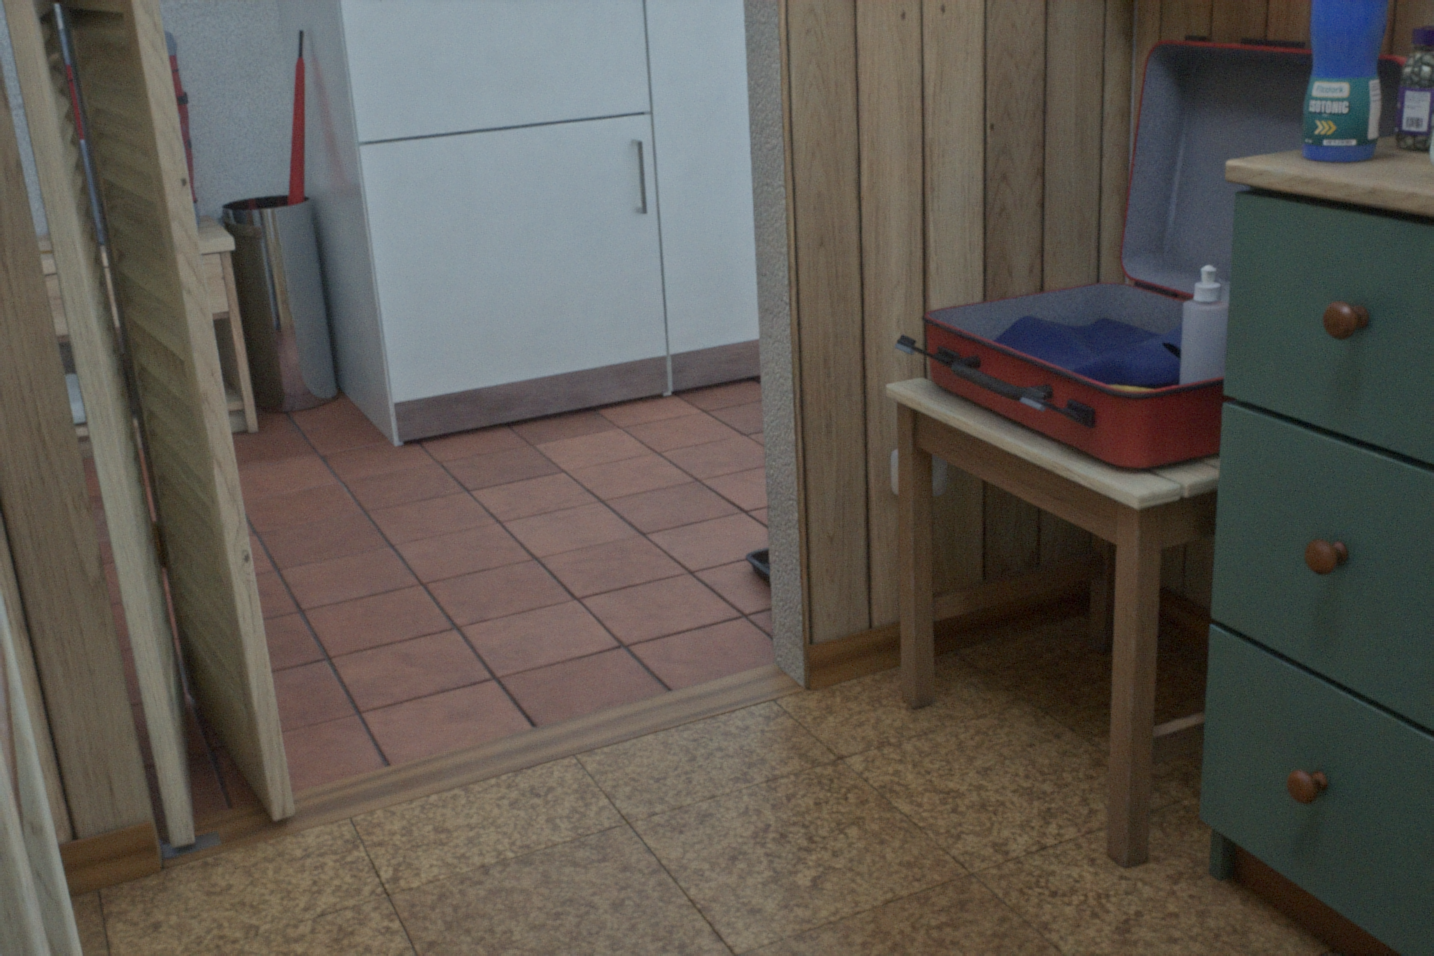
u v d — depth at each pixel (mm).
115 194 1956
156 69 1641
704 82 3451
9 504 1685
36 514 1700
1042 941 1659
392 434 3395
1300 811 1571
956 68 2046
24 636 1731
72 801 1807
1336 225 1384
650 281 3530
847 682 2242
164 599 2180
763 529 2822
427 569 2728
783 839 1869
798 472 2117
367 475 3225
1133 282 2257
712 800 1960
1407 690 1413
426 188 3248
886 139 2030
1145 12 2127
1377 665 1440
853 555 2196
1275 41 1817
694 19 3400
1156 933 1662
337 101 3253
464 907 1772
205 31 3580
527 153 3321
